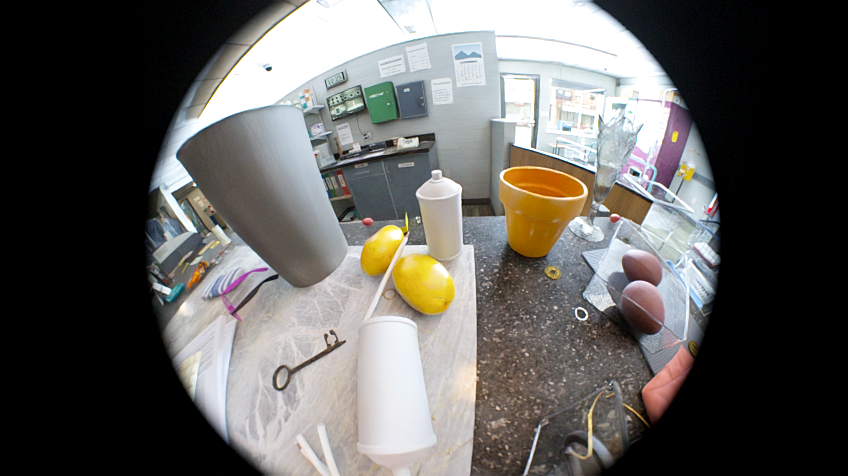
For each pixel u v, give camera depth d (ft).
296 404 0.427
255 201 0.508
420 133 5.845
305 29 2.263
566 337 0.546
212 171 0.332
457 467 0.279
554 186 0.884
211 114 3.131
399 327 0.515
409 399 0.348
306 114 5.277
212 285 0.966
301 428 0.355
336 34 3.092
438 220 0.811
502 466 0.263
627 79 5.616
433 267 0.715
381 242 0.840
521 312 0.684
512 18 3.486
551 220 0.653
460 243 0.963
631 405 0.252
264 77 3.554
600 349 0.458
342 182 5.980
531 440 0.306
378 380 0.370
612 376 0.363
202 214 13.681
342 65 4.179
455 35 3.397
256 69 2.815
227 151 0.341
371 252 0.812
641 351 0.372
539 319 0.639
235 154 0.370
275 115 0.458
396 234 0.919
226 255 1.530
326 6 1.658
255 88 3.888
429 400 0.465
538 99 10.020
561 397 0.384
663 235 4.044
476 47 3.585
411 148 4.982
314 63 4.441
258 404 0.386
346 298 0.859
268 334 0.682
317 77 4.411
